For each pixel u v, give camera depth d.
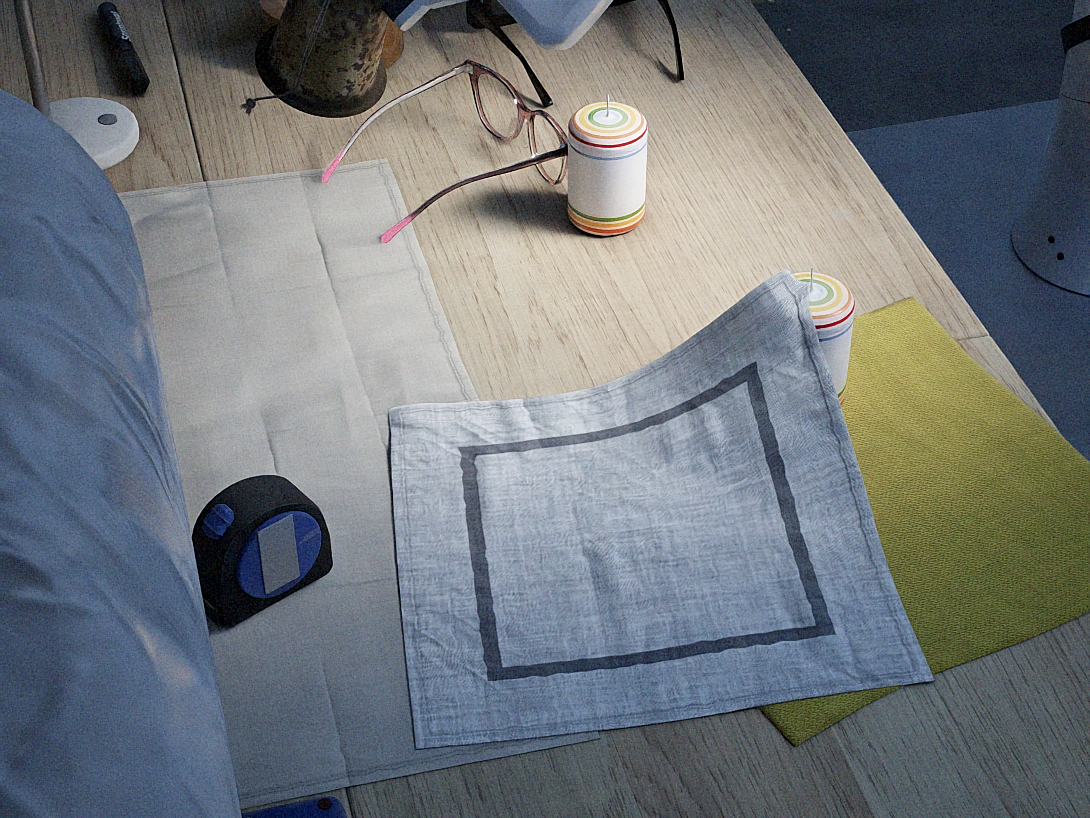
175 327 1.261
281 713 1.009
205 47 1.542
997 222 1.624
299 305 1.279
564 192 1.381
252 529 1.024
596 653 1.039
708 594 1.070
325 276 1.303
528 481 1.144
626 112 1.311
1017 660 1.035
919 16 3.389
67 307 0.443
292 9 1.006
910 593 1.073
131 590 0.382
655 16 1.576
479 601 1.068
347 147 1.387
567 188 1.385
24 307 0.429
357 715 1.007
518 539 1.105
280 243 1.333
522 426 1.181
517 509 1.125
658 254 1.322
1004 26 3.360
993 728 0.999
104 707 0.348
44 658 0.346
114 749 0.341
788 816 0.957
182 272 1.308
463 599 1.069
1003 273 1.569
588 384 1.215
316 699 1.016
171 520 0.427
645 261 1.316
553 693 1.016
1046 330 1.511
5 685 0.335
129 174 1.401
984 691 1.019
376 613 1.063
